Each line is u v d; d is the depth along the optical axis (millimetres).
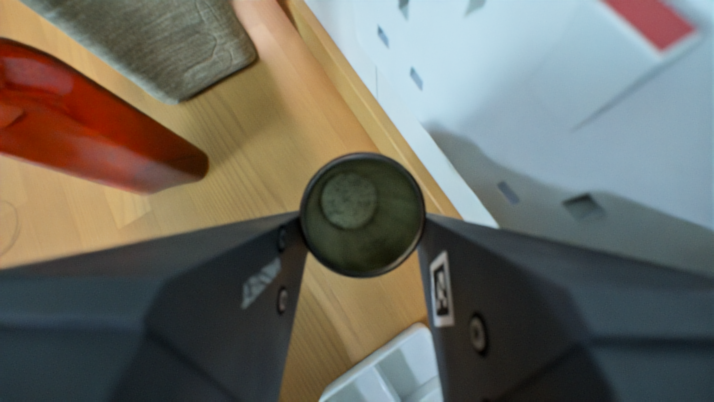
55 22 215
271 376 72
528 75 56
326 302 270
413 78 103
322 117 314
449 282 73
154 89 299
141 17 242
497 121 73
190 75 308
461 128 91
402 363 249
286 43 342
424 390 233
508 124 70
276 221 83
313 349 262
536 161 68
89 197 324
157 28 255
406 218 115
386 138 244
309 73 329
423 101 104
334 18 226
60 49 379
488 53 63
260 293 63
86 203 322
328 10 229
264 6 358
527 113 62
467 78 74
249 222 80
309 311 270
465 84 76
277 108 323
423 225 101
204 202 307
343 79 265
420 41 84
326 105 317
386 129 238
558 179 65
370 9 102
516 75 59
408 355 250
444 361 76
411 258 271
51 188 332
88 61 369
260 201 300
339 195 165
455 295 68
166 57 281
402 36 92
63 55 376
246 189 305
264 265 65
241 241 54
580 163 57
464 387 61
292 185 300
